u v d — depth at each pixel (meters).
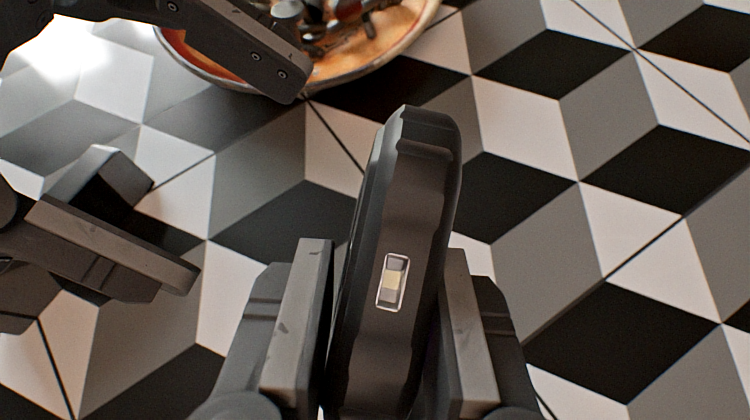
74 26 0.509
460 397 0.062
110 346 0.364
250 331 0.074
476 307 0.077
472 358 0.067
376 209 0.075
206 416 0.056
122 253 0.104
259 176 0.419
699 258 0.366
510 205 0.394
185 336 0.364
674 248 0.371
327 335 0.092
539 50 0.459
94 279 0.104
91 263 0.104
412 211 0.074
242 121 0.445
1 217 0.094
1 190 0.095
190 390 0.348
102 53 0.491
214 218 0.405
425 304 0.074
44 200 0.099
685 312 0.350
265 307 0.079
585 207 0.389
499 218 0.389
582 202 0.391
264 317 0.077
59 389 0.353
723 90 0.428
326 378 0.077
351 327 0.074
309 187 0.412
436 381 0.074
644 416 0.323
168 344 0.363
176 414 0.341
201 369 0.353
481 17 0.481
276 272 0.087
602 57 0.451
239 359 0.069
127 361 0.359
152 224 0.406
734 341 0.340
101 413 0.345
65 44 0.499
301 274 0.081
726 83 0.431
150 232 0.403
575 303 0.357
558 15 0.476
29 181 0.431
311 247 0.088
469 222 0.390
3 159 0.443
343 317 0.077
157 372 0.354
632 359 0.339
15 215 0.096
